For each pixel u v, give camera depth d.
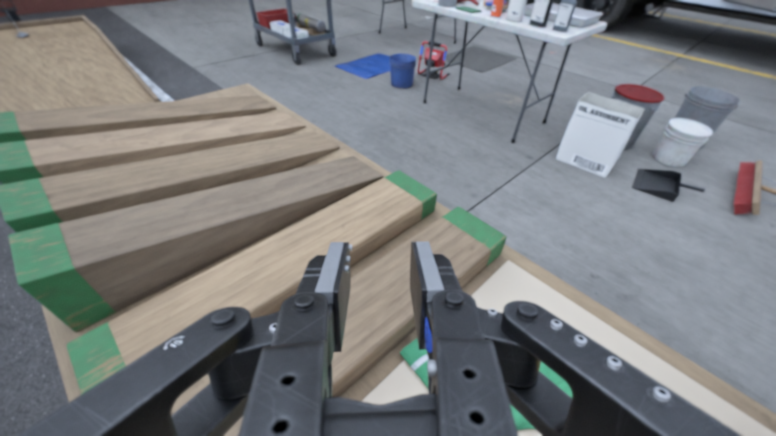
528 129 2.657
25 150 0.489
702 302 1.509
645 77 3.688
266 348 0.068
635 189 2.126
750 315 1.470
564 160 2.315
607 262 1.659
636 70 3.849
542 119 2.801
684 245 1.773
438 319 0.085
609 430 0.066
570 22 2.090
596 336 0.403
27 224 0.392
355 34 4.390
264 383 0.060
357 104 2.846
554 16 2.135
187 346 0.074
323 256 0.126
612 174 2.240
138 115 0.642
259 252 0.427
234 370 0.081
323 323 0.083
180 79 3.057
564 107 3.000
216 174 0.527
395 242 0.503
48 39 2.910
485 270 0.472
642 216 1.933
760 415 0.348
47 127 0.551
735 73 3.938
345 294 0.118
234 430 0.283
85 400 0.061
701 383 0.369
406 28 4.725
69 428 0.056
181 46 3.723
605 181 2.176
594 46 4.503
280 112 0.780
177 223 0.422
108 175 0.476
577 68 3.804
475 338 0.079
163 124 0.660
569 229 1.823
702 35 5.251
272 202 0.492
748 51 4.683
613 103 2.129
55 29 3.116
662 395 0.064
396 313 0.372
